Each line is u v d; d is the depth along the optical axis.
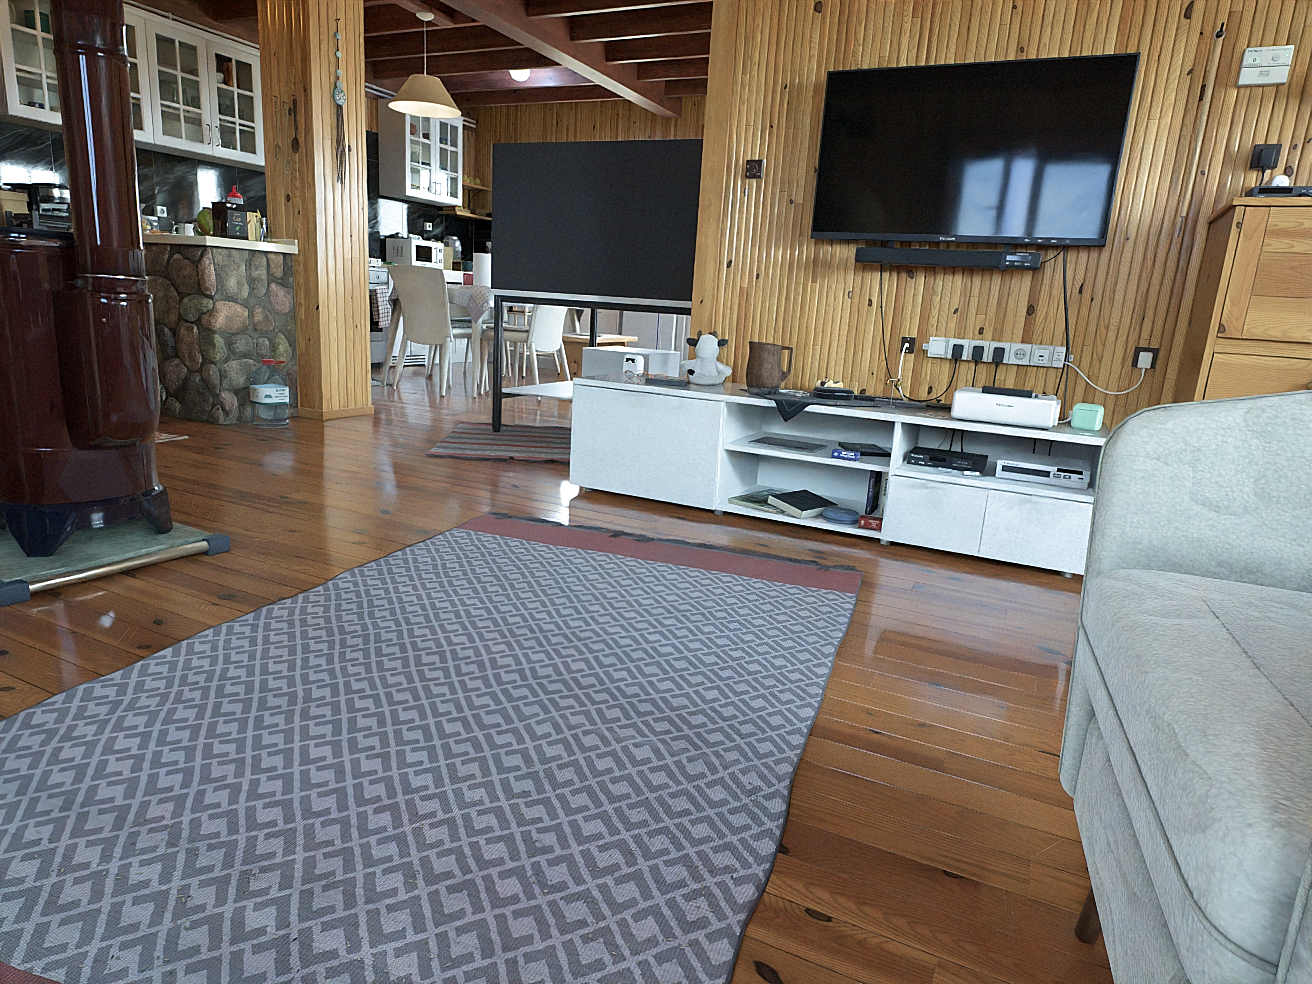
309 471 3.210
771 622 1.962
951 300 2.897
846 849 1.156
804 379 3.182
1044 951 0.991
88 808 1.131
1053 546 2.434
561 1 5.360
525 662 1.663
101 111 1.719
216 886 1.003
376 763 1.281
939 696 1.643
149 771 1.224
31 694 1.427
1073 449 2.765
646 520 2.815
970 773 1.371
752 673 1.681
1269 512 0.877
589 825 1.165
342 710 1.433
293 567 2.136
